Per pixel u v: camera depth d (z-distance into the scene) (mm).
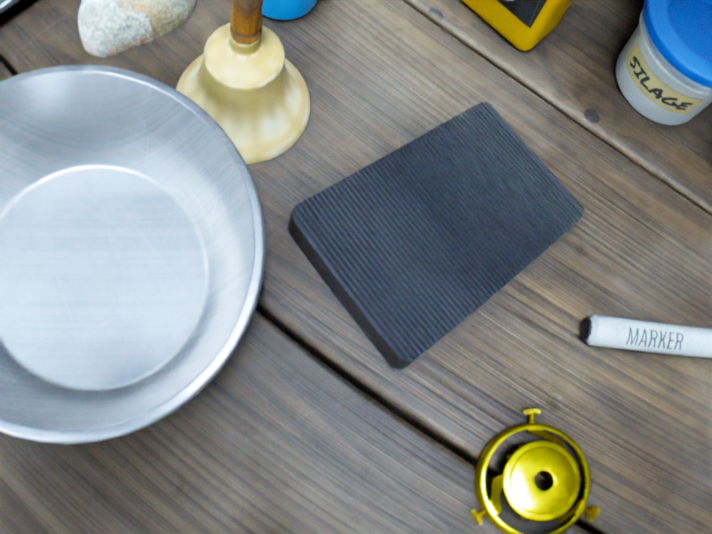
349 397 290
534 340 342
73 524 203
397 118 407
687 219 430
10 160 277
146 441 241
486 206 377
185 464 241
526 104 449
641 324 351
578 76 481
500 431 302
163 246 301
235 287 266
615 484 298
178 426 251
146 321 274
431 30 463
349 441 275
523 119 440
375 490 263
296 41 418
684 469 313
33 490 205
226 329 245
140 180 318
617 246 399
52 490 209
